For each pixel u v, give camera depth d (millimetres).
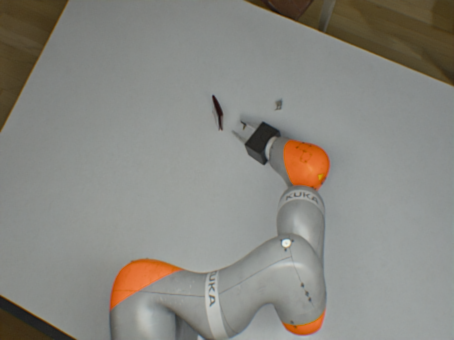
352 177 1550
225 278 952
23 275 1459
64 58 1721
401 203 1518
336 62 1698
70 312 1420
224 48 1725
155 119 1632
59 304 1428
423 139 1592
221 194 1537
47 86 1683
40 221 1516
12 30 2737
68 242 1492
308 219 1037
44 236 1499
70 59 1719
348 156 1575
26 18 2764
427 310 1406
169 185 1550
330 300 1420
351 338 1383
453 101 1639
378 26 2709
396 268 1449
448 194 1526
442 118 1617
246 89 1667
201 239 1488
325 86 1666
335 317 1403
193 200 1532
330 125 1615
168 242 1487
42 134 1619
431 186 1536
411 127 1608
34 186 1556
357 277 1442
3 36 2724
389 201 1521
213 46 1729
